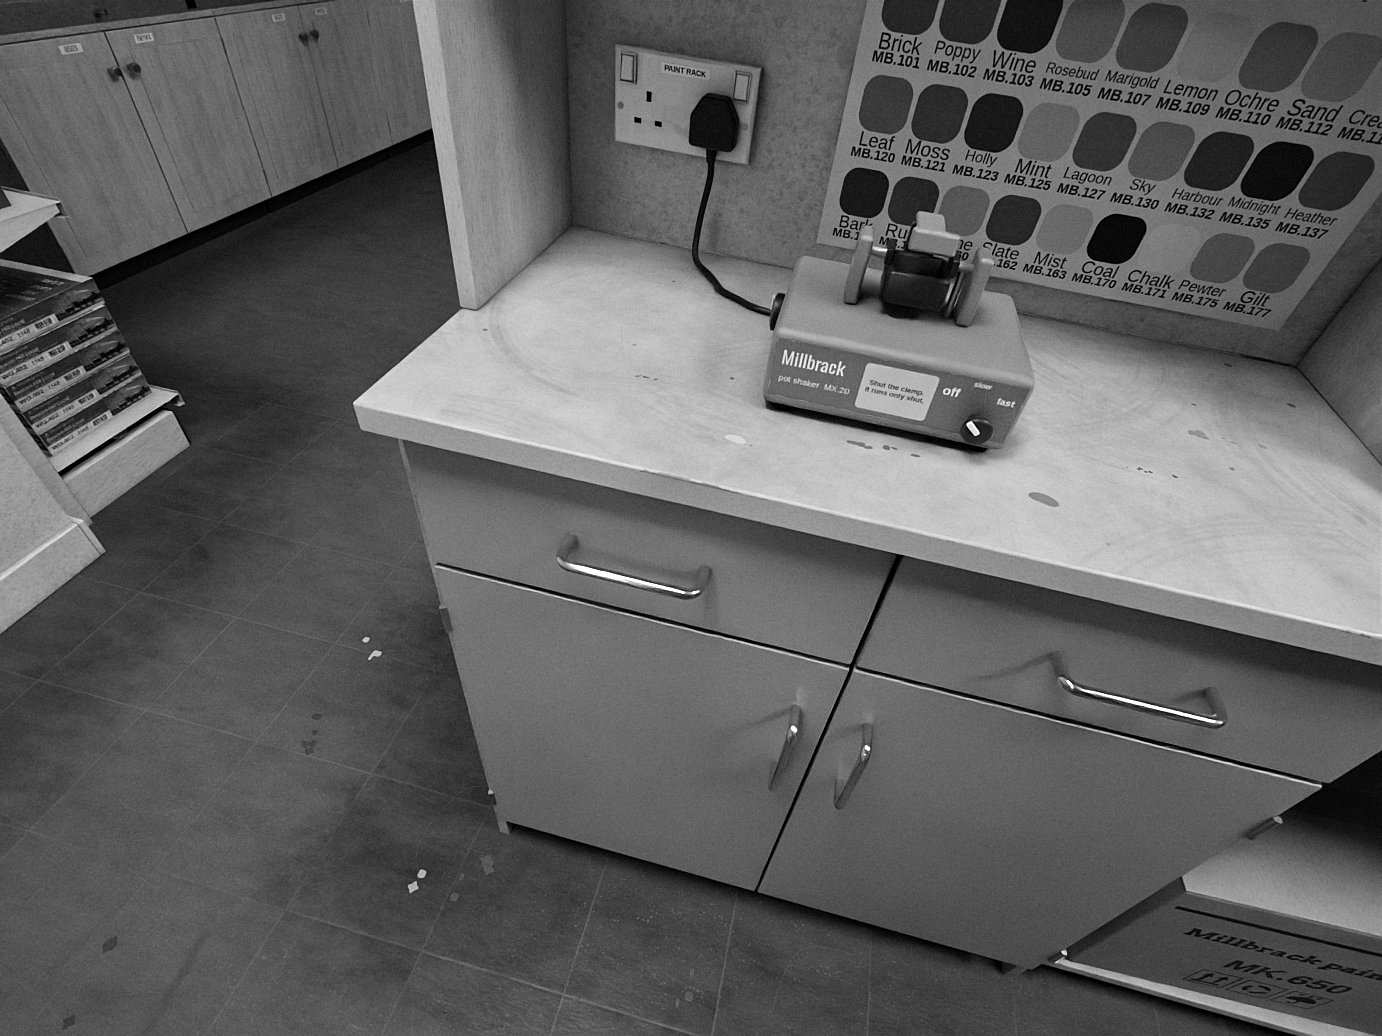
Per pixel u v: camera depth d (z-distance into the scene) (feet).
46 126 6.532
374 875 3.534
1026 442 1.862
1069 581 1.539
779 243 2.550
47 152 6.589
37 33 6.302
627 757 2.708
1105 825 2.271
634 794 2.915
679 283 2.375
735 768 2.573
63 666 4.203
